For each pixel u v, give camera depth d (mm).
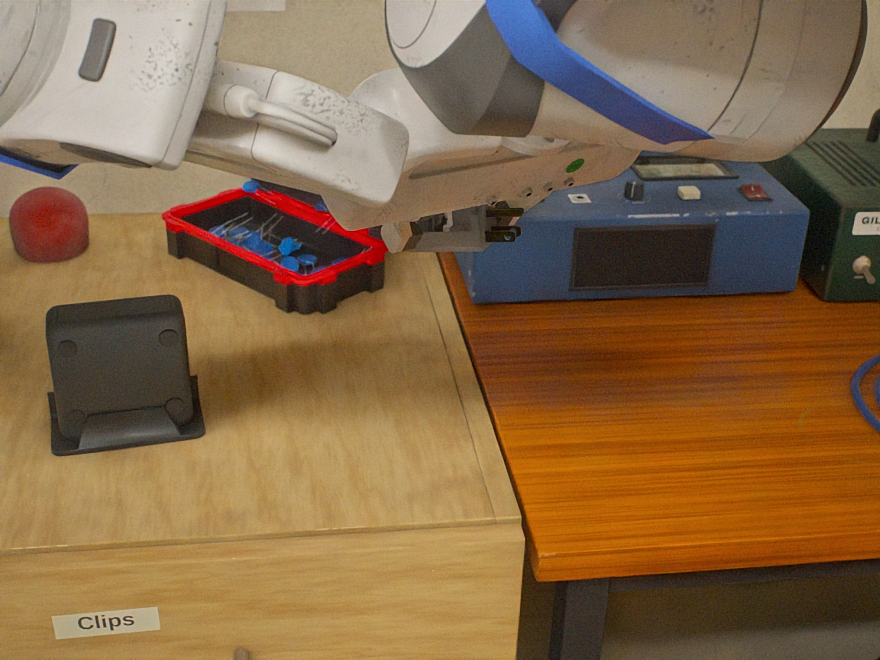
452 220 667
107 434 807
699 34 392
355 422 848
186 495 764
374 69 1170
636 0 379
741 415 871
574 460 812
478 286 1004
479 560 742
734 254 1023
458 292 1042
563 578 732
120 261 1081
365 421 850
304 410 861
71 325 769
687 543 735
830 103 425
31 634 721
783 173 1115
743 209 1010
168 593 721
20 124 398
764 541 741
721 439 841
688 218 1000
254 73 428
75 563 707
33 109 397
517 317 1002
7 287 1027
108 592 714
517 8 356
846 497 782
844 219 997
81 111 391
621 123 409
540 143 581
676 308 1026
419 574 741
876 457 826
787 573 807
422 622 761
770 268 1035
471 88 386
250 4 1120
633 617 1578
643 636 1598
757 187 1047
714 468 808
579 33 368
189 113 391
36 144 406
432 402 875
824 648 1658
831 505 774
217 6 391
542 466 805
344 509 756
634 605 1568
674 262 1017
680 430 850
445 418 856
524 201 680
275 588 730
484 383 903
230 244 1032
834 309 1032
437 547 732
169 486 773
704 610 1590
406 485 781
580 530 743
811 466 814
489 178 610
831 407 885
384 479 786
